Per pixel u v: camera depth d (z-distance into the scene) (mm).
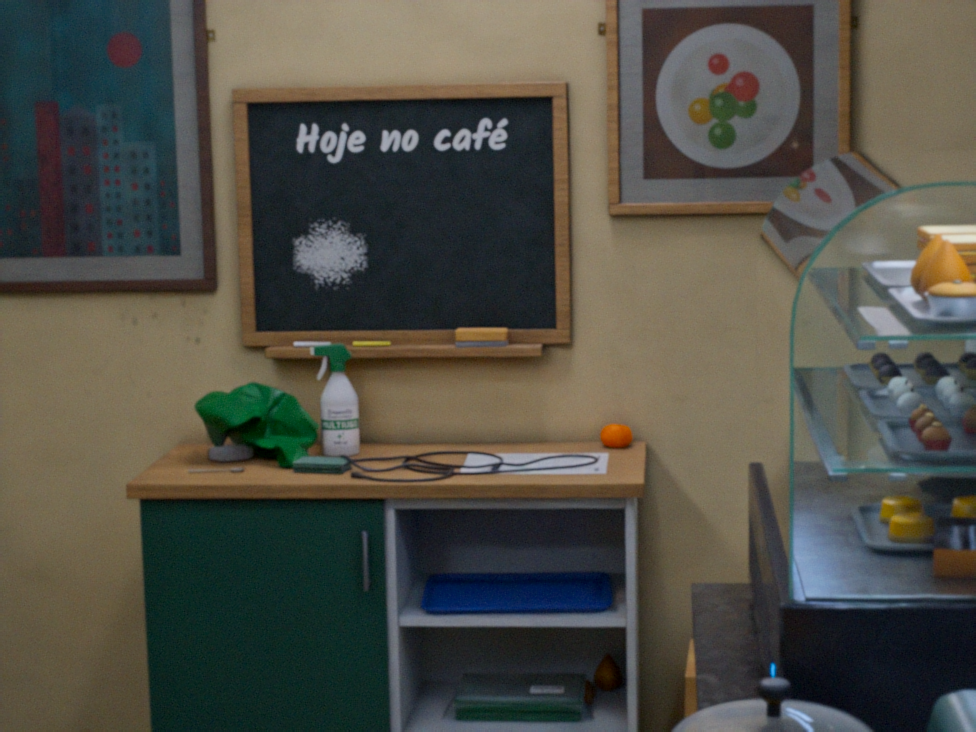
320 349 4194
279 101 4257
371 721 4034
